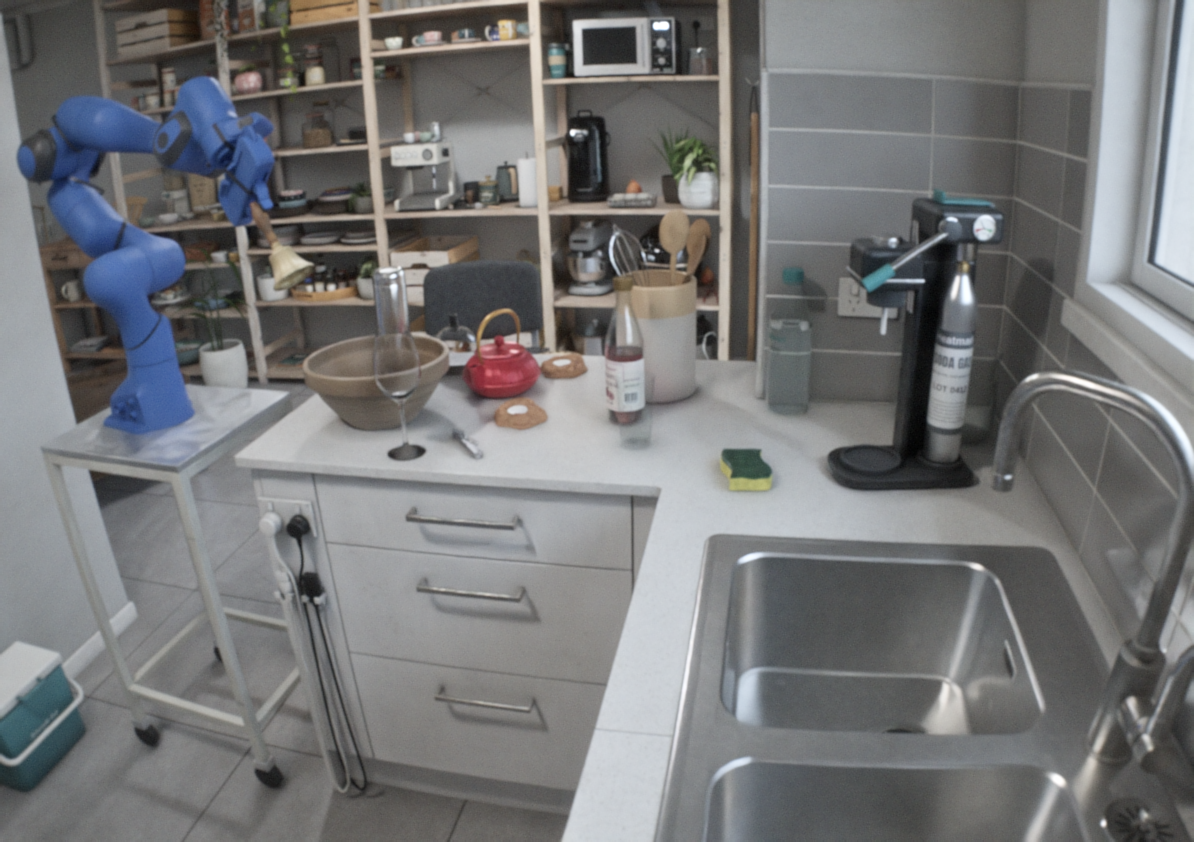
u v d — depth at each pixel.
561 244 4.255
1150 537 0.832
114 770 1.846
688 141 3.718
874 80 1.388
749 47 3.887
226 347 4.426
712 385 1.743
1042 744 0.740
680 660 0.927
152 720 2.036
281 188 4.620
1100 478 0.998
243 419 1.715
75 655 2.194
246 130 1.327
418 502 1.463
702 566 1.103
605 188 4.083
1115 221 1.032
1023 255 1.365
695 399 1.672
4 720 1.676
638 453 1.447
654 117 4.119
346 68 4.322
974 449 1.401
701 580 1.071
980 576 1.056
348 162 4.531
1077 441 1.092
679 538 1.178
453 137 4.363
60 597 2.154
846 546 1.129
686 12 3.881
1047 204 1.227
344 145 3.984
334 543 1.543
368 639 1.616
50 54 4.621
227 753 1.939
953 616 1.095
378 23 4.029
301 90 3.900
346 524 1.516
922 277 1.216
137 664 2.261
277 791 1.827
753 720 1.083
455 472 1.403
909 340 1.271
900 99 1.390
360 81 3.828
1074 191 1.100
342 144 3.983
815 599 1.132
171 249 1.653
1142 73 0.947
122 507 3.213
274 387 4.521
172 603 2.570
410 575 1.530
